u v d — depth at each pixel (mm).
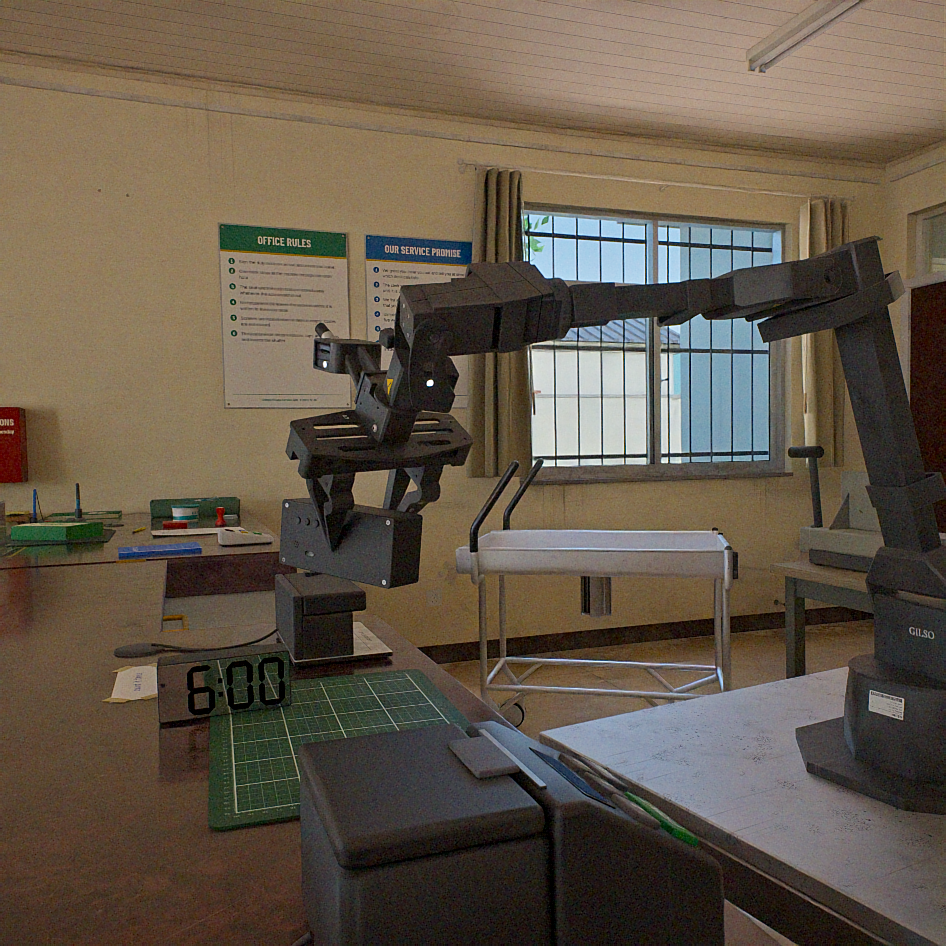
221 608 2212
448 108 4226
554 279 607
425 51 3630
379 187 4172
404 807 396
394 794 411
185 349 3890
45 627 1319
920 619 700
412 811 392
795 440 5070
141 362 3829
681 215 4781
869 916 505
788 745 766
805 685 954
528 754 466
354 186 4130
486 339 594
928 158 4941
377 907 368
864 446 710
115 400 3797
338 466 620
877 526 2374
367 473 4194
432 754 464
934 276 4898
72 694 934
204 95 3888
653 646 4649
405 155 4212
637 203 4661
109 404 3789
